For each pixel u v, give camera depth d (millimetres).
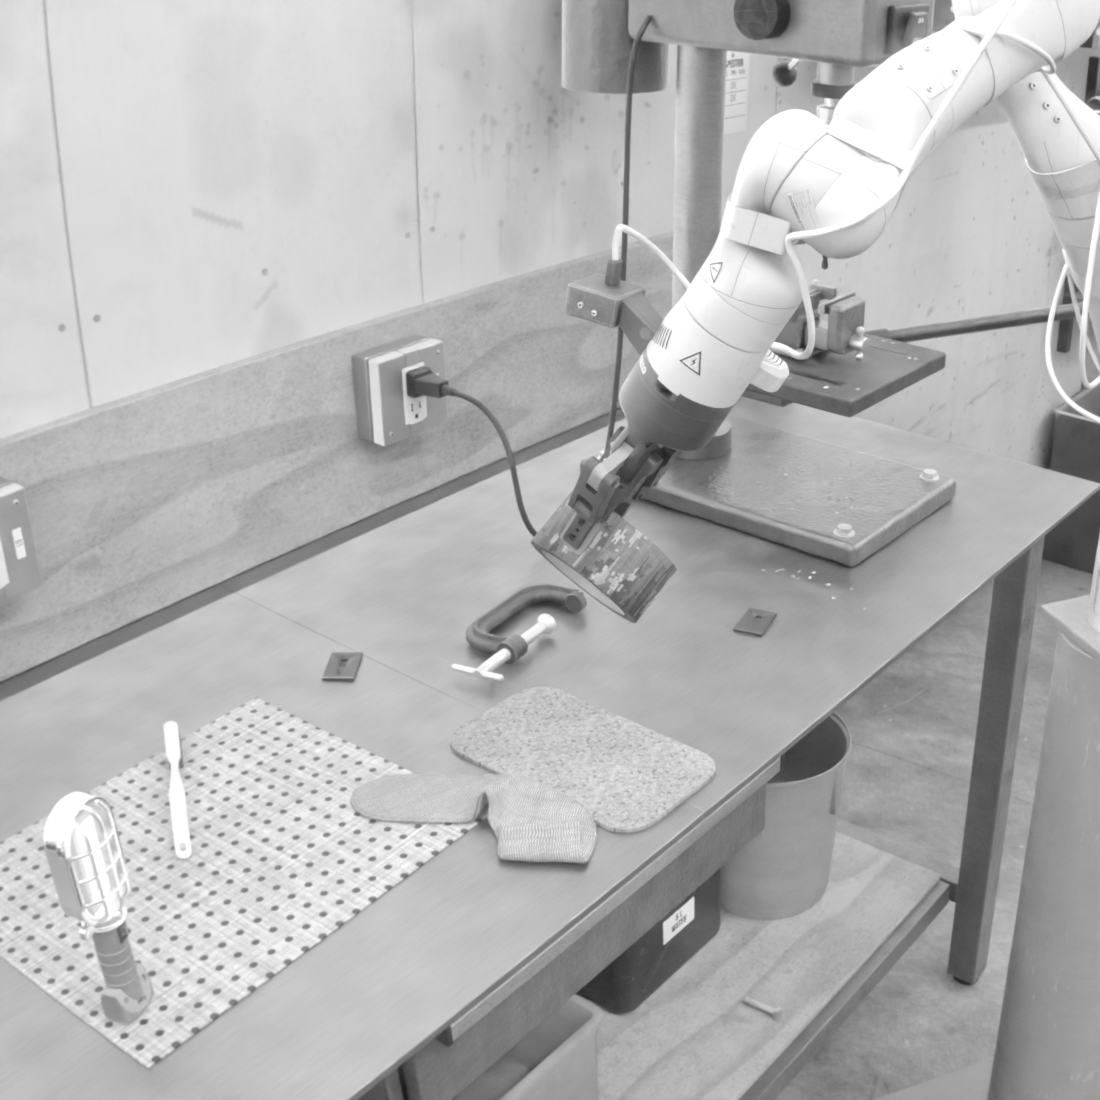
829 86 1559
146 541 1399
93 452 1316
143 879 1047
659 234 2058
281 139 1435
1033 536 1752
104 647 1358
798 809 1982
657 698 1360
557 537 1068
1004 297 3219
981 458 1975
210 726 1249
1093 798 1502
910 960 2311
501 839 1131
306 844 1110
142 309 1342
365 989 971
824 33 1484
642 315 991
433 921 1045
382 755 1236
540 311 1854
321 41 1443
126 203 1292
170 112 1306
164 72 1287
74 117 1215
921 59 967
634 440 990
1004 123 2978
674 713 1338
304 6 1409
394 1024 942
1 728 1211
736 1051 1826
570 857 1115
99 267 1285
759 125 2203
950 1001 2227
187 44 1300
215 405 1436
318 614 1456
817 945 2031
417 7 1545
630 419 987
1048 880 1574
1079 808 1514
